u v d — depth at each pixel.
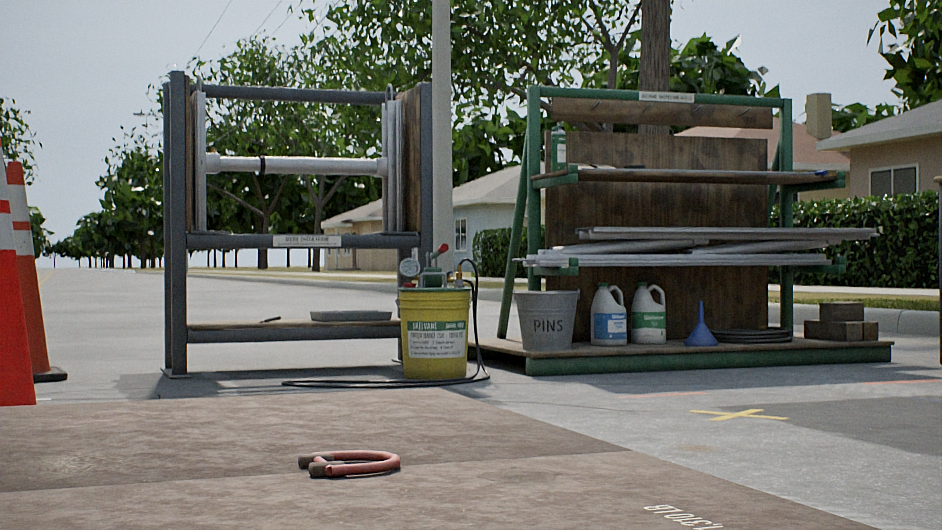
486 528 1.569
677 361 5.071
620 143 5.584
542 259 5.101
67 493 1.828
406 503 1.736
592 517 1.633
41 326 4.842
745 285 5.818
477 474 1.972
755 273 5.837
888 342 5.422
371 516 1.648
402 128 5.444
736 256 5.430
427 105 5.252
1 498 1.792
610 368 4.963
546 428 2.518
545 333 4.946
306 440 2.366
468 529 1.564
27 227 4.831
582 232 5.277
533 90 5.361
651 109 5.570
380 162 5.339
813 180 5.489
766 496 1.772
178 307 4.887
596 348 5.071
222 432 2.487
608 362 4.960
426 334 4.729
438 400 3.048
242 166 5.145
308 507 1.712
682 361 5.080
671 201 5.677
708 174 5.215
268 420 2.675
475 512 1.671
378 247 5.185
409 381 4.601
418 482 1.903
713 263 5.338
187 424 2.616
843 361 5.362
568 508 1.694
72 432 2.500
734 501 1.737
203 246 4.926
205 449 2.258
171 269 4.902
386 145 5.444
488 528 1.569
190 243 4.908
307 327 5.080
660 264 5.247
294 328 5.058
